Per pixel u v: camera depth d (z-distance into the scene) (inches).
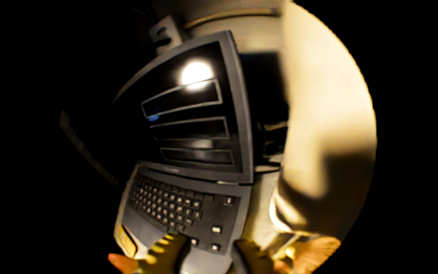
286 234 4.47
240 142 5.74
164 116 6.17
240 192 7.31
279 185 3.30
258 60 7.97
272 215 5.06
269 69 8.30
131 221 6.93
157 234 6.00
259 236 5.21
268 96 10.73
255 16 3.71
